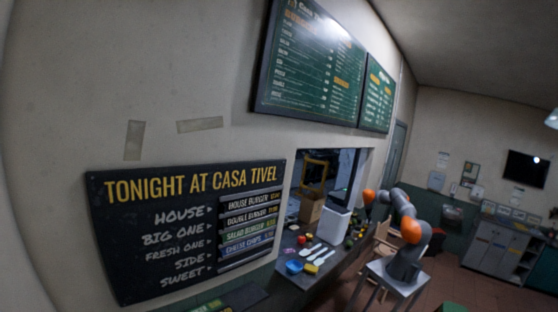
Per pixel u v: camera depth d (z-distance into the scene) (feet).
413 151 11.507
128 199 1.695
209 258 2.608
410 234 3.733
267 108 2.702
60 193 1.211
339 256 4.667
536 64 3.235
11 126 0.792
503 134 7.531
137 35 1.436
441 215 9.351
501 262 6.291
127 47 1.409
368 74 4.780
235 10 2.062
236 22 2.126
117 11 1.220
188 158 2.171
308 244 5.083
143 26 1.445
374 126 5.828
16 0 0.522
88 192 1.384
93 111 1.343
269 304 4.281
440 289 6.628
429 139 10.764
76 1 0.920
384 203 5.567
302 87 3.095
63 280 1.211
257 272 3.589
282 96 2.841
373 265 4.417
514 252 5.852
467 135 9.101
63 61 1.026
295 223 6.345
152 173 1.844
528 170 6.311
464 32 4.001
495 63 4.671
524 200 6.558
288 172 3.506
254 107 2.552
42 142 1.035
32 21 0.703
